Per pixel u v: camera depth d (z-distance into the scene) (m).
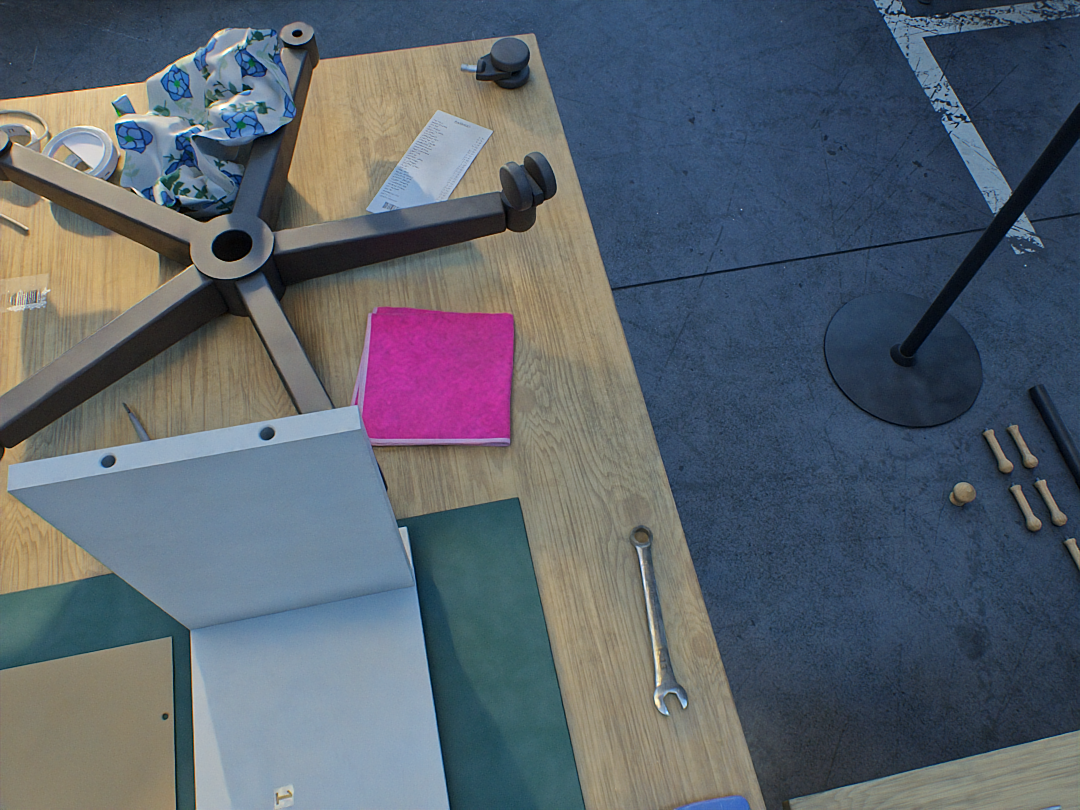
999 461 1.840
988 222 2.153
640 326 1.990
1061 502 1.818
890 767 1.575
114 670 0.793
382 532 0.688
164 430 0.911
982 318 2.023
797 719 1.608
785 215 2.147
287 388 0.852
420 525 0.866
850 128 2.285
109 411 0.919
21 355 0.947
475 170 1.082
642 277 2.052
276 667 0.786
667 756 0.778
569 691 0.802
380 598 0.816
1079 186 2.214
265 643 0.795
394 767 0.750
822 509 1.798
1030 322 2.021
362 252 0.958
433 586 0.839
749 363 1.952
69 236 1.021
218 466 0.537
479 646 0.814
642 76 2.352
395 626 0.805
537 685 0.799
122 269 1.002
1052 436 1.888
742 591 1.715
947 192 2.194
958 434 1.884
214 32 2.389
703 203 2.158
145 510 0.568
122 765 0.757
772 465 1.840
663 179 2.190
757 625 1.686
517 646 0.815
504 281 1.007
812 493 1.814
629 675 0.809
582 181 2.180
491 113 1.126
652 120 2.280
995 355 1.978
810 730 1.600
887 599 1.715
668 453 1.847
